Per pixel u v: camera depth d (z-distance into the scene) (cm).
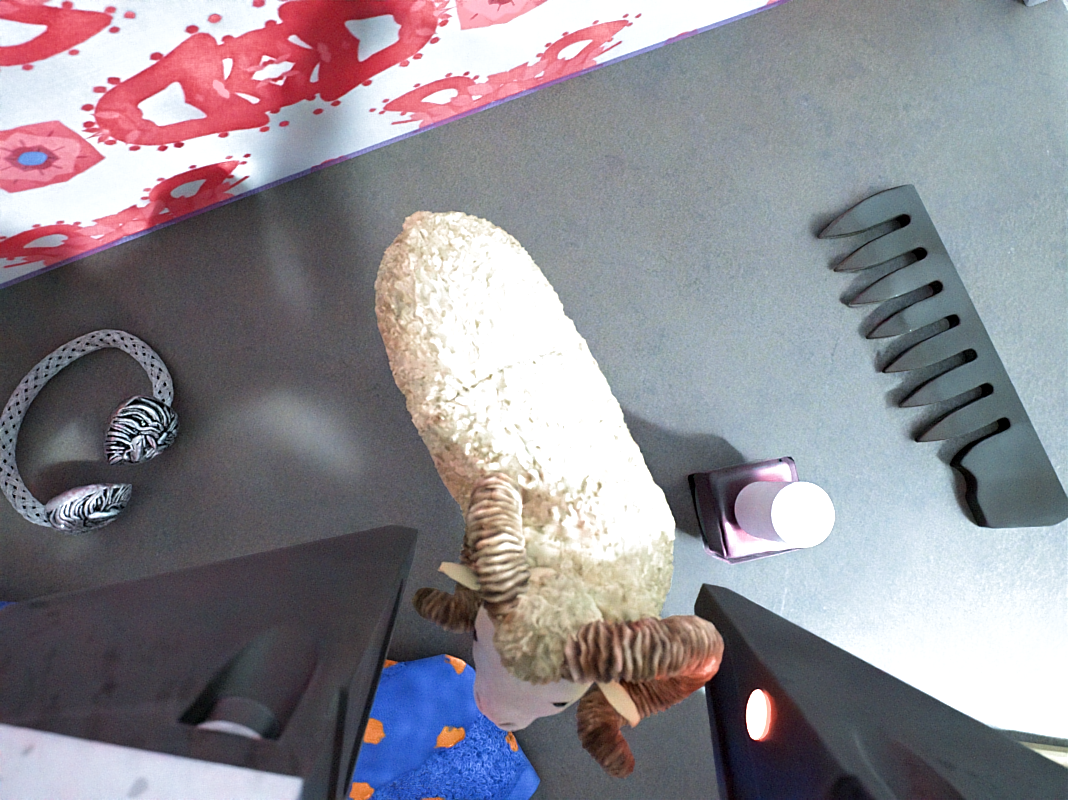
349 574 8.9
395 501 28.5
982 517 28.6
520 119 30.6
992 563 29.0
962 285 29.5
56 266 29.0
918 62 31.5
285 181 29.8
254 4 20.0
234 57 21.7
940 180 30.9
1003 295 30.4
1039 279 30.5
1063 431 29.8
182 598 7.3
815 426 29.5
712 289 30.0
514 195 30.2
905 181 30.8
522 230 30.0
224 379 28.8
